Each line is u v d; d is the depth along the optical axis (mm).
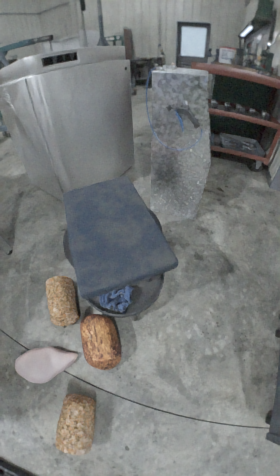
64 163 998
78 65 697
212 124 1803
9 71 641
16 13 2906
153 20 3476
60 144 907
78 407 488
